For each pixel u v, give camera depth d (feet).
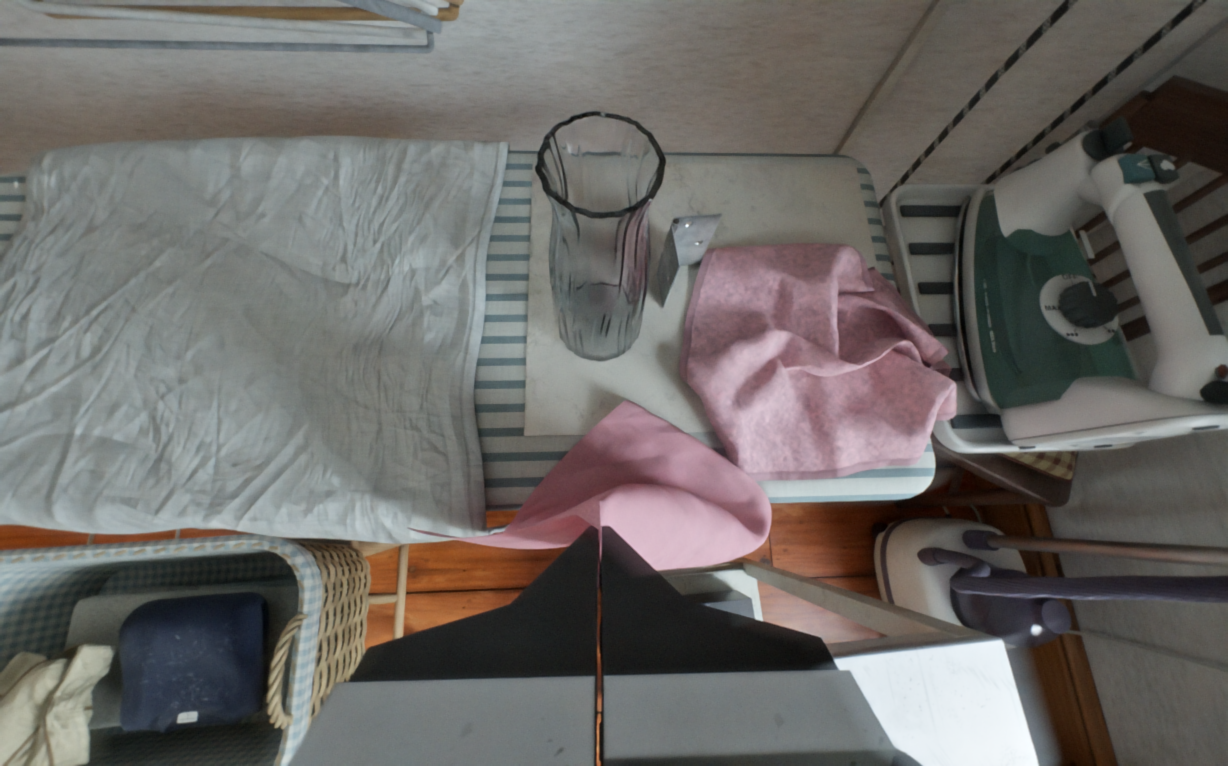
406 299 1.384
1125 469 3.039
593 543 0.376
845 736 0.190
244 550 1.929
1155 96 1.875
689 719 0.195
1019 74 2.006
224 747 1.977
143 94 1.982
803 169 1.597
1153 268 1.057
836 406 1.321
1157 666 2.880
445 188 1.501
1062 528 3.458
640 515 0.567
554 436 1.293
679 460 1.256
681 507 0.741
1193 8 1.166
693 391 1.346
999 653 1.242
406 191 1.494
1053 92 2.100
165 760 1.909
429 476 1.219
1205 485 2.640
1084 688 3.276
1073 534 3.378
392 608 3.661
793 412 1.332
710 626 0.257
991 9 1.737
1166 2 1.730
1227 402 0.957
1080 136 1.215
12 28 1.705
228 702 1.776
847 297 1.399
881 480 1.300
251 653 1.804
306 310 1.360
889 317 1.417
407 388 1.304
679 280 1.450
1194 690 2.702
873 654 1.228
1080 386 1.178
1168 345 1.028
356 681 0.218
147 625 1.765
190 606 1.816
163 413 1.255
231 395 1.277
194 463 1.220
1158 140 1.997
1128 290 3.007
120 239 1.398
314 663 1.817
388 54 1.841
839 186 1.583
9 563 1.771
